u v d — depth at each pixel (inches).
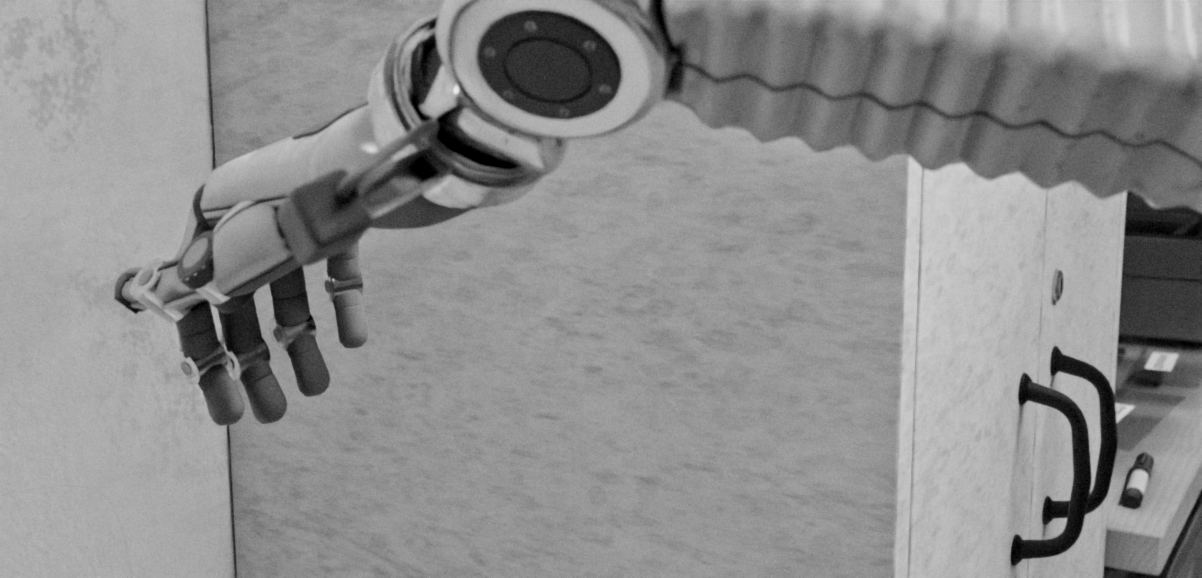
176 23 35.22
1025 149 15.98
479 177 18.05
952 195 30.39
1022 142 15.85
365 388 35.19
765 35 15.34
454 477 34.25
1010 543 37.93
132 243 34.59
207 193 21.46
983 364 33.87
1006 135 15.71
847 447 29.13
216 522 37.88
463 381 33.67
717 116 16.36
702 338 30.38
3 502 31.98
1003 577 37.55
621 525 32.13
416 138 16.08
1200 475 58.95
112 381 34.41
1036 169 16.13
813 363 29.21
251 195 20.56
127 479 35.08
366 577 36.14
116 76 33.74
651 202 30.47
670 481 31.32
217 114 36.18
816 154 28.48
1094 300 45.37
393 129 17.90
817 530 29.76
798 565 30.10
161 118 35.06
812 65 15.60
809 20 15.14
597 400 31.92
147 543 35.83
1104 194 16.20
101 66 33.33
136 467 35.30
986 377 34.22
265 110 35.38
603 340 31.60
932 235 29.36
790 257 29.10
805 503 29.79
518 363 32.82
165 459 36.12
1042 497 40.99
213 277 21.02
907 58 15.08
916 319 28.89
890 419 28.58
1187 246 77.27
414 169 17.20
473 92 16.50
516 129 17.12
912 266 28.35
